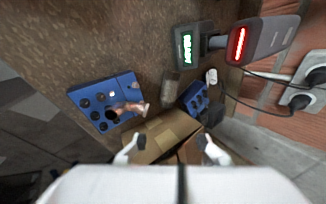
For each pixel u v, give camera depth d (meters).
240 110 0.546
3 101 0.432
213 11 0.275
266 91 0.405
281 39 0.157
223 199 0.069
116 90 0.189
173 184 0.076
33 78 0.152
